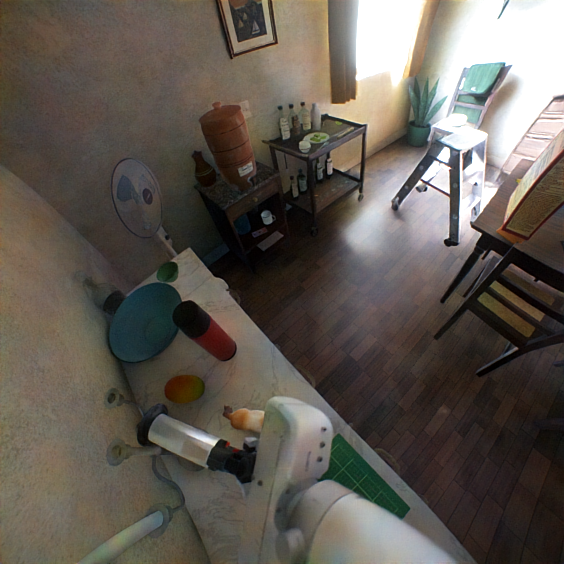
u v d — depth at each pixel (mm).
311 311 1729
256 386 664
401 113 2657
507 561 866
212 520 483
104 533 341
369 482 482
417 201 2185
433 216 2045
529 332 945
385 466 497
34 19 764
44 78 825
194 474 549
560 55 1659
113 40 876
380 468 497
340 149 2370
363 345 1528
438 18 1949
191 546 452
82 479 367
